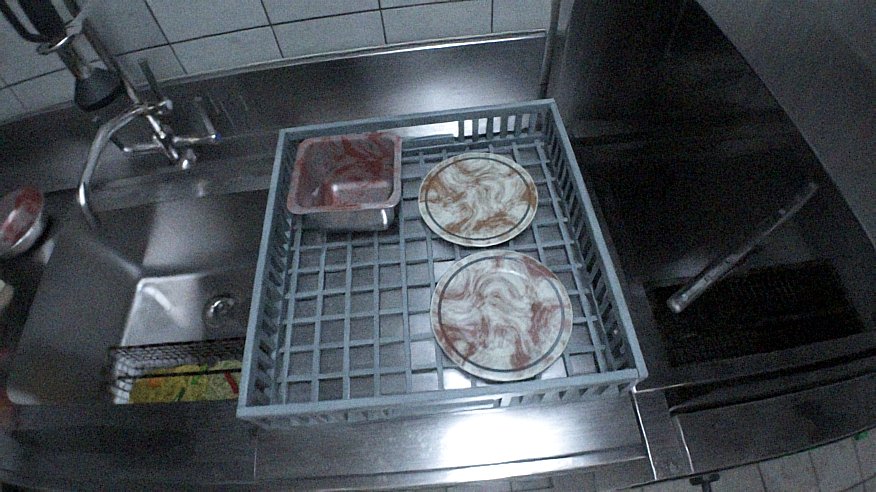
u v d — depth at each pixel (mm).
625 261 822
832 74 223
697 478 625
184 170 855
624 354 542
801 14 237
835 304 758
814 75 238
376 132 787
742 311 770
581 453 536
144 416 609
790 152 941
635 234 852
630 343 521
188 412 610
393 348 643
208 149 908
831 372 548
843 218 815
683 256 818
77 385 817
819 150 244
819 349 586
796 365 579
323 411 507
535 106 764
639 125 853
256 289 598
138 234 917
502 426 574
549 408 581
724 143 930
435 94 880
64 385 783
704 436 532
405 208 783
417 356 634
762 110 833
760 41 280
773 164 925
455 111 764
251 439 585
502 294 656
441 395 504
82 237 874
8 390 642
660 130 844
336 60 796
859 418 515
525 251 716
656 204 887
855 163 217
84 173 610
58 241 812
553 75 796
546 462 533
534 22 787
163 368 930
